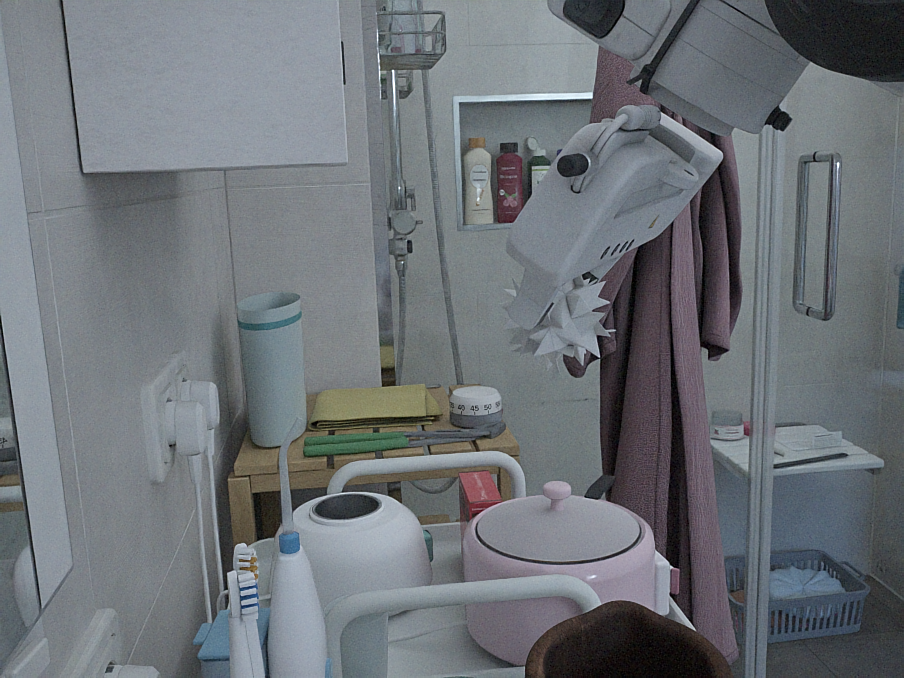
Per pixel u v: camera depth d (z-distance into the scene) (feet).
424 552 2.743
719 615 4.096
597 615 1.657
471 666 2.358
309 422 3.560
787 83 1.430
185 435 2.302
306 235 4.045
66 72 1.747
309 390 4.187
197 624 2.728
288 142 1.828
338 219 4.049
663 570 2.425
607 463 4.357
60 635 1.523
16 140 1.187
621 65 3.757
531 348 1.748
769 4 1.110
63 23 1.747
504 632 2.296
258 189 3.980
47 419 1.241
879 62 1.018
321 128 1.831
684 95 1.409
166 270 2.585
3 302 1.109
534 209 1.377
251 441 3.460
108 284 1.957
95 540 1.752
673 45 1.399
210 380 3.246
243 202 3.983
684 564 4.042
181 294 2.791
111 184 2.033
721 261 3.972
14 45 1.474
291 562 1.698
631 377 4.042
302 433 3.498
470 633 2.439
